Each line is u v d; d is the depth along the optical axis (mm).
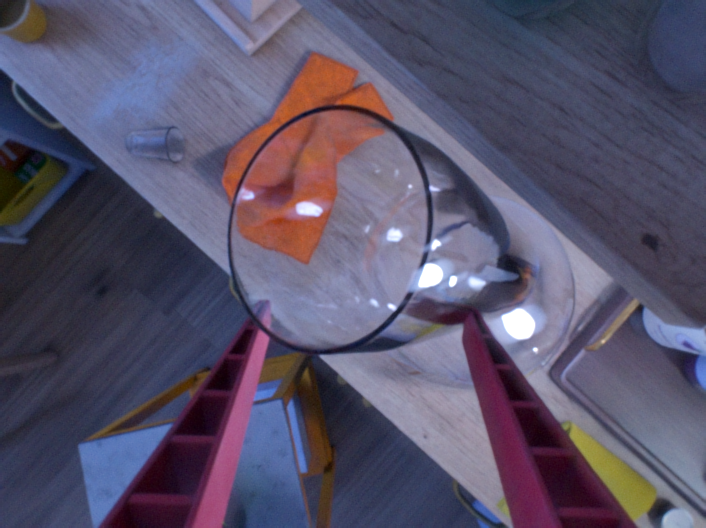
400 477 1410
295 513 780
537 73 229
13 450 1406
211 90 634
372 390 614
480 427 613
